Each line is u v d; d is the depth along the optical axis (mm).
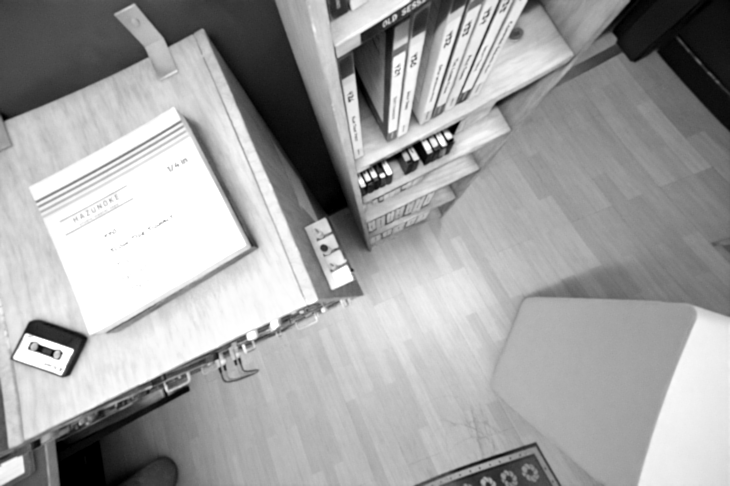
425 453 1677
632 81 1797
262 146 640
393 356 1771
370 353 1794
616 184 1728
